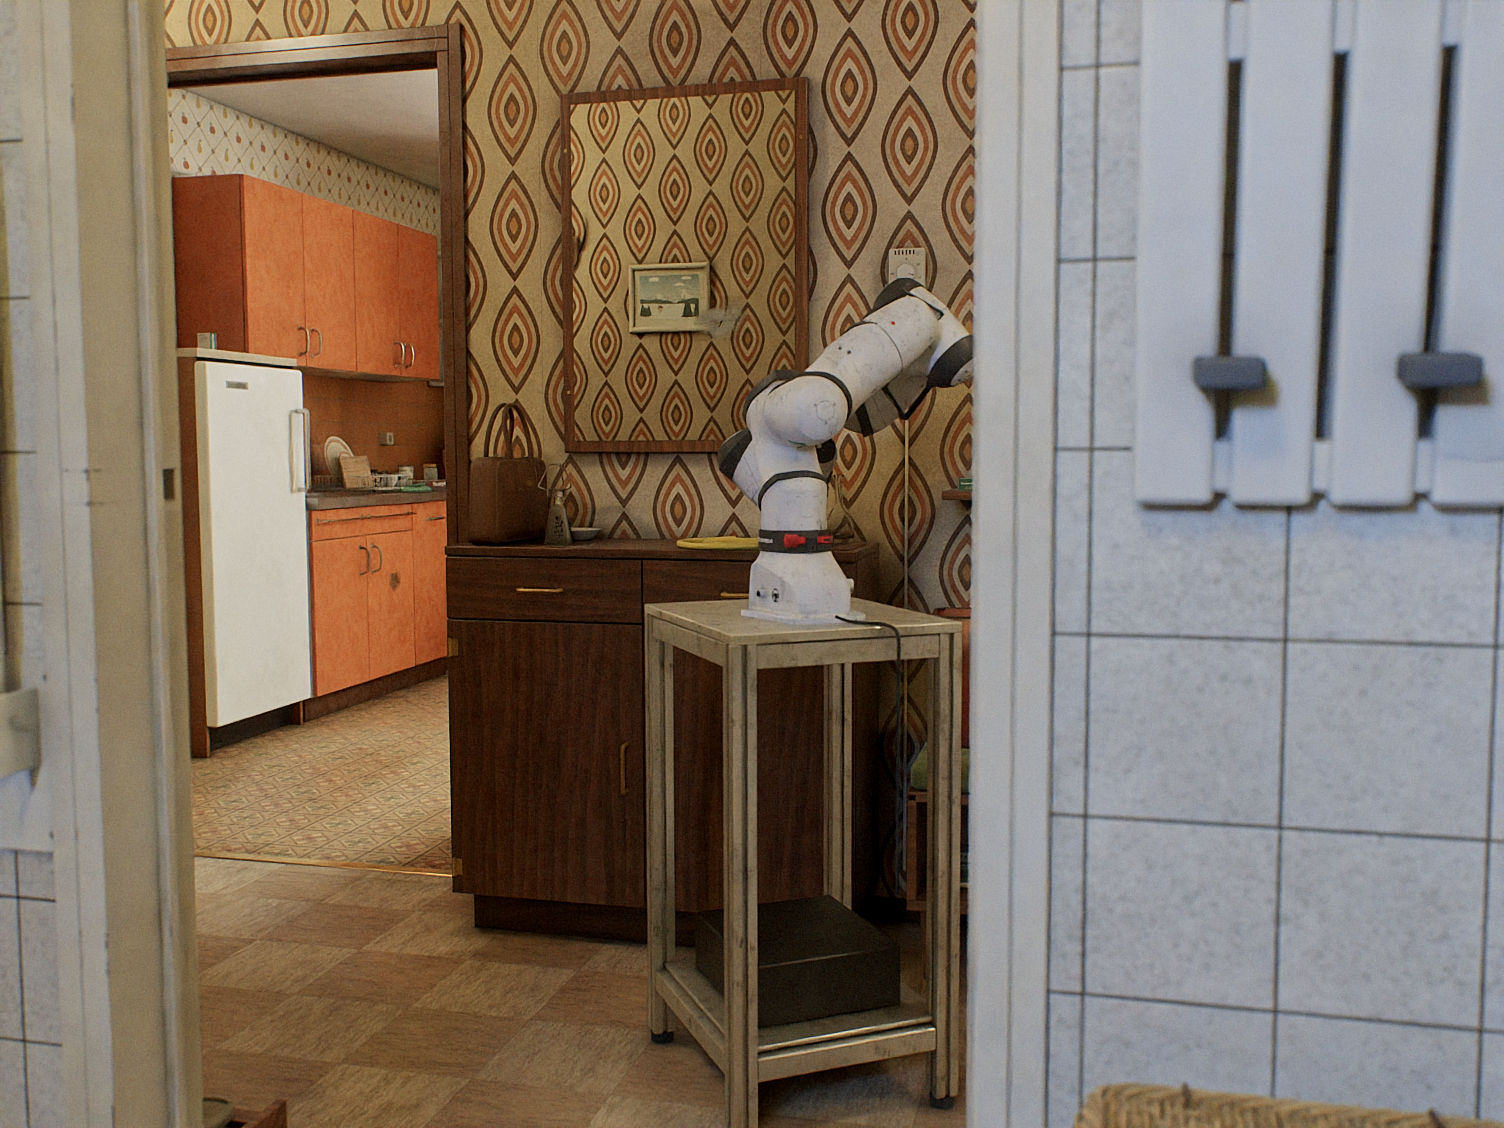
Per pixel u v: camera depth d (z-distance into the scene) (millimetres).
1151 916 1123
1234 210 1067
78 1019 1378
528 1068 2354
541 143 3158
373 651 5760
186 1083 1488
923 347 2297
